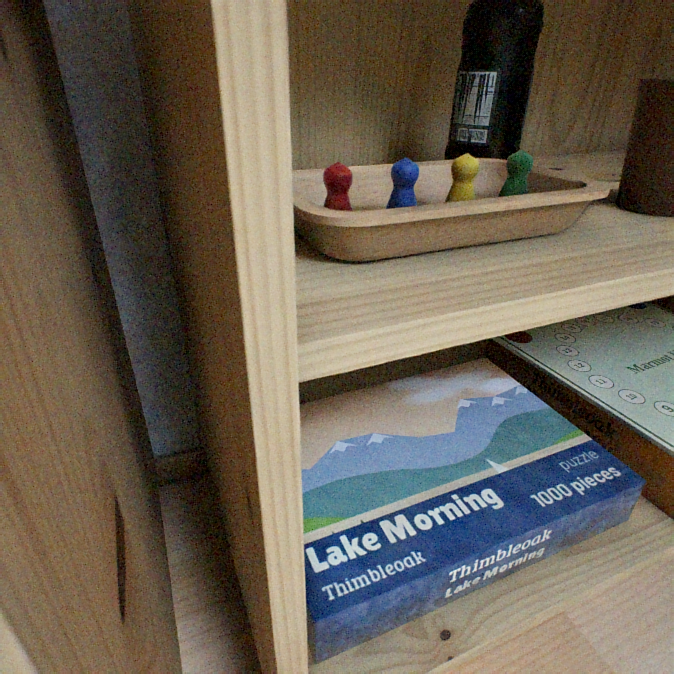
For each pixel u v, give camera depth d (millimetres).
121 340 400
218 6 107
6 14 174
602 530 442
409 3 428
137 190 428
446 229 248
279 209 135
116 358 325
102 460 186
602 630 442
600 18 513
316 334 182
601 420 511
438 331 201
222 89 116
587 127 576
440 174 343
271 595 221
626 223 319
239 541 324
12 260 116
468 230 256
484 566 377
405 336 194
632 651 426
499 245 276
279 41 116
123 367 366
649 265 251
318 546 367
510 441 473
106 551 158
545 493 415
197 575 485
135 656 172
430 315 197
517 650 426
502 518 392
